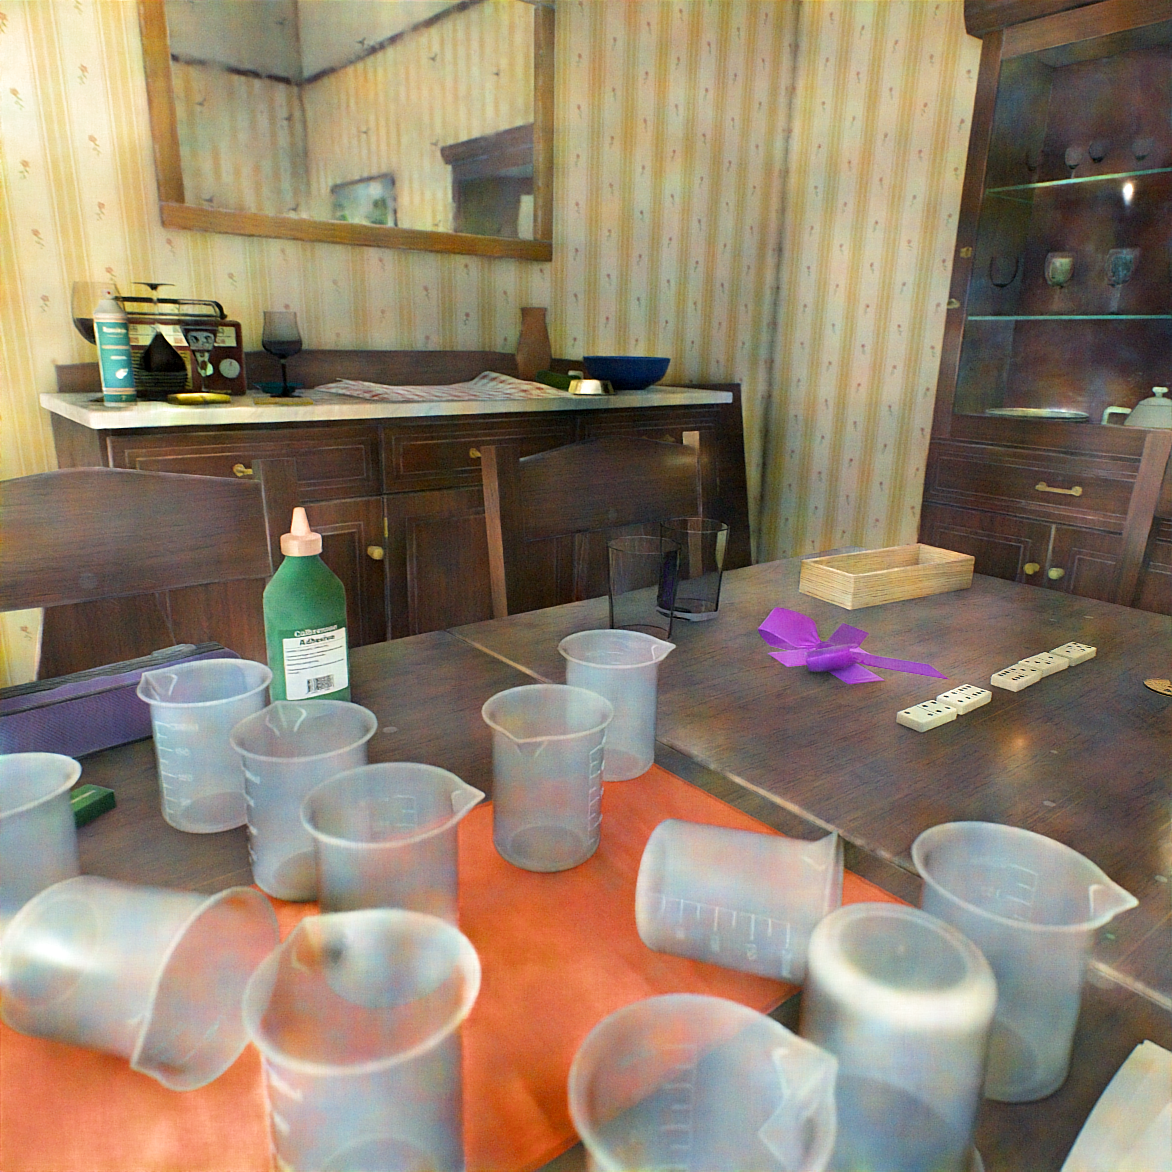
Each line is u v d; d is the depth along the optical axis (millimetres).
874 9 2946
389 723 707
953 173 2821
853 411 3225
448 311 2580
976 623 991
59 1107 359
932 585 1093
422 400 2069
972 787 628
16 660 2099
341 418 1908
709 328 3234
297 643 690
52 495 785
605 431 2372
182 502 847
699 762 661
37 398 2010
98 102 1961
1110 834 573
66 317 2010
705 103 2993
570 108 2681
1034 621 1003
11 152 1888
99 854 527
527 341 2575
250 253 2216
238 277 2211
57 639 802
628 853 536
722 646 899
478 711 733
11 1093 365
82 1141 344
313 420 1906
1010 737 709
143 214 2058
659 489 1207
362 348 2445
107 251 2030
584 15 2642
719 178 3104
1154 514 1316
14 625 2081
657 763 651
